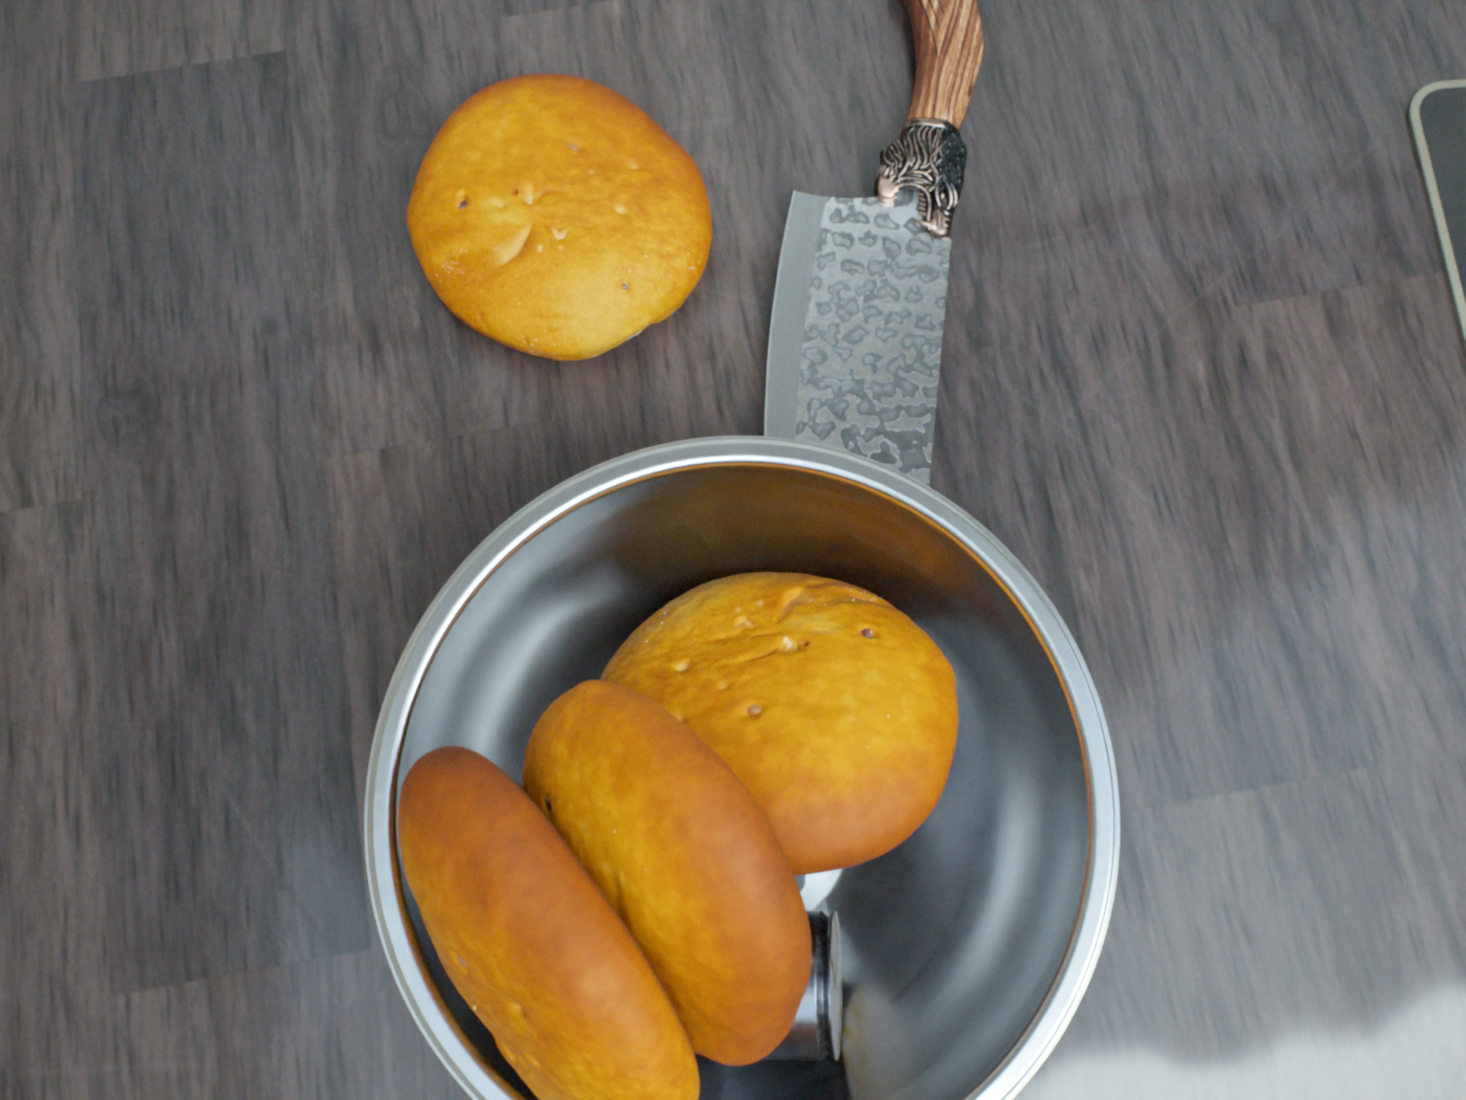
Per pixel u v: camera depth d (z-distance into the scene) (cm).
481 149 72.0
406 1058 64.4
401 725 56.8
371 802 55.9
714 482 61.7
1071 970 54.0
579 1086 47.6
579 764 50.0
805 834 54.7
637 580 66.1
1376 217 75.8
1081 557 70.7
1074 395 73.1
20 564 70.9
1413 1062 64.0
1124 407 72.9
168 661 69.5
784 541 65.4
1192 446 72.3
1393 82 78.1
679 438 72.6
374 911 54.8
